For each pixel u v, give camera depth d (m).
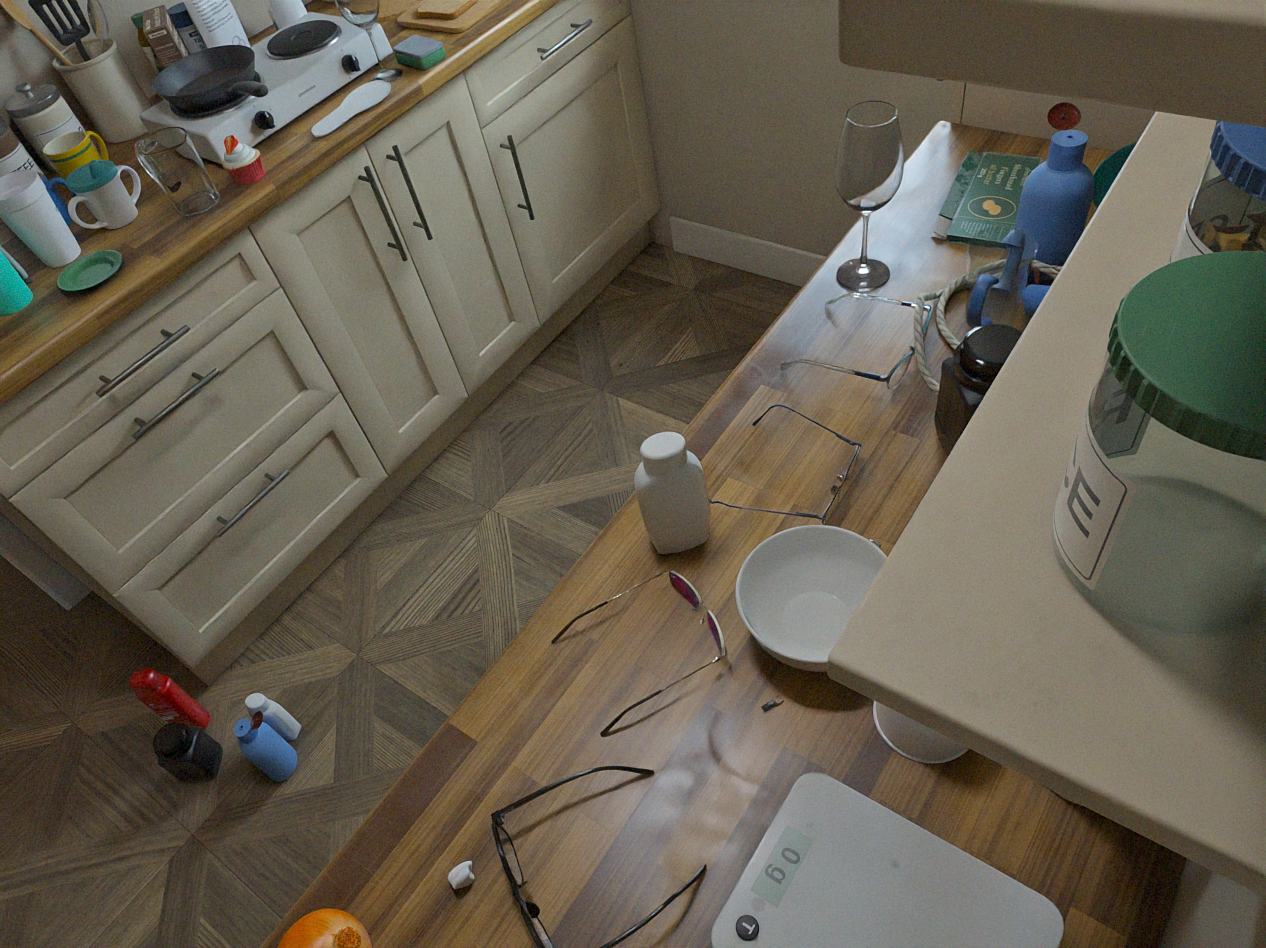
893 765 0.769
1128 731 0.374
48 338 1.407
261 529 1.912
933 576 0.437
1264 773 0.355
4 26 1.701
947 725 0.395
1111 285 0.547
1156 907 0.670
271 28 2.107
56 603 2.260
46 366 1.410
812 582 0.887
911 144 2.086
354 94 1.772
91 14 1.768
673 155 2.540
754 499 0.979
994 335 0.875
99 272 1.504
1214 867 0.349
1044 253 1.097
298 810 1.796
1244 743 0.364
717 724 0.819
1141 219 0.581
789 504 0.967
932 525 0.456
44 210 1.478
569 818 0.784
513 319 2.339
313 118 1.761
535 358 2.574
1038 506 0.453
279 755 1.799
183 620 1.823
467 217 2.076
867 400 1.046
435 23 1.938
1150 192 0.598
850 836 0.720
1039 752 0.375
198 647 1.879
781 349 1.124
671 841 0.758
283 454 1.879
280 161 1.666
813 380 1.081
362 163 1.779
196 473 1.732
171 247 1.527
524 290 2.326
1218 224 0.488
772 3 2.042
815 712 0.811
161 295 1.542
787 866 0.713
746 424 1.052
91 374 1.499
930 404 1.026
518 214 2.204
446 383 2.211
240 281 1.662
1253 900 0.487
